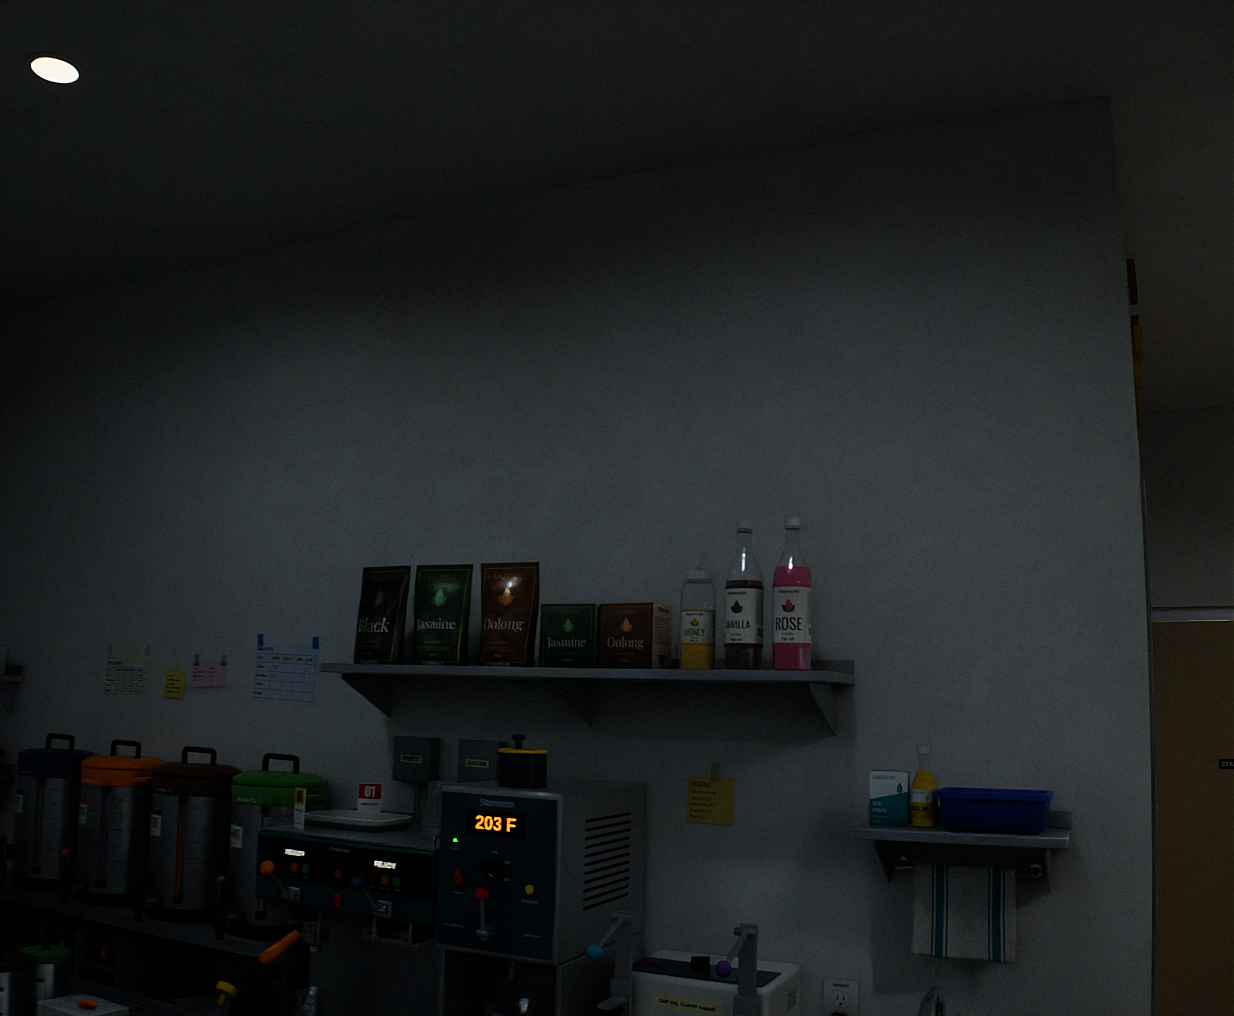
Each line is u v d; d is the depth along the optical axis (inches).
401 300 110.15
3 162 98.39
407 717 101.49
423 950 87.87
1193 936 158.38
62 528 126.61
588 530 96.87
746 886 85.74
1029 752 78.75
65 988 92.11
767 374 92.32
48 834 108.08
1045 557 80.60
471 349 105.45
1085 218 83.34
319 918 85.43
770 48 80.49
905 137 90.67
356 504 108.13
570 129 93.38
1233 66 78.39
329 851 84.68
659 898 88.52
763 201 95.17
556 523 98.32
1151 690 80.18
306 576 109.30
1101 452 80.12
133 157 98.26
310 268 116.28
